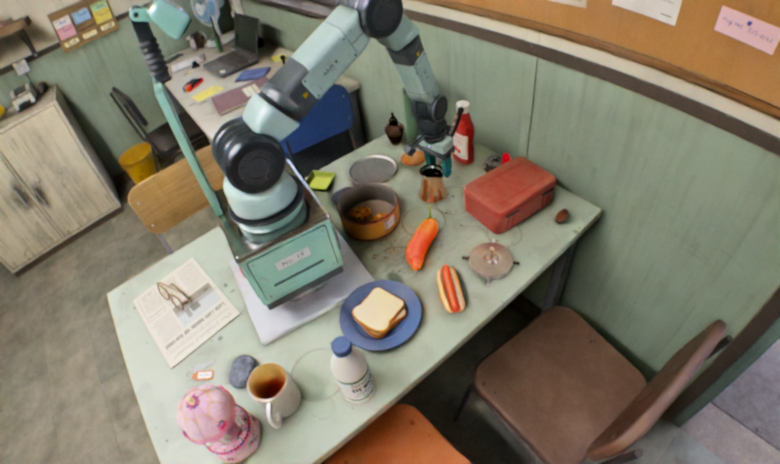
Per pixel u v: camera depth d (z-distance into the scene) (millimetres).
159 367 866
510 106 1212
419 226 1130
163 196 1340
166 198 1350
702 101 756
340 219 1178
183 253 1134
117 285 2045
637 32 782
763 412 1263
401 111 1698
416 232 1054
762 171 716
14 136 1817
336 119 1707
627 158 983
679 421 1281
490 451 1342
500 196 1063
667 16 711
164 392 819
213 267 1084
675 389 647
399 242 1093
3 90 1917
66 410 1505
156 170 2517
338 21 704
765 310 836
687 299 1034
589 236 1229
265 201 748
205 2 2551
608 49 852
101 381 1617
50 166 2042
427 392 1525
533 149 1232
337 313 947
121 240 2316
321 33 711
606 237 1175
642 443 1284
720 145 769
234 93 1861
